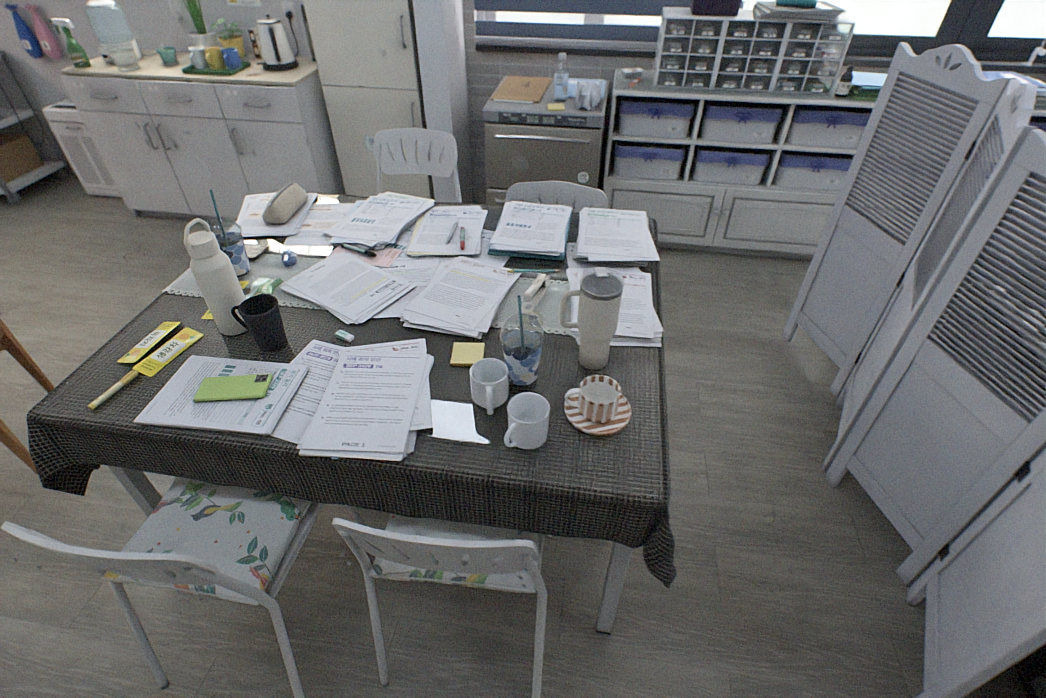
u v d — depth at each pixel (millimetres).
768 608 1604
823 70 2523
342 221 1839
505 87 2787
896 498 1655
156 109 2912
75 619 1581
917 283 1646
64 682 1458
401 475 1116
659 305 1512
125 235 3249
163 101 2876
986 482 1361
